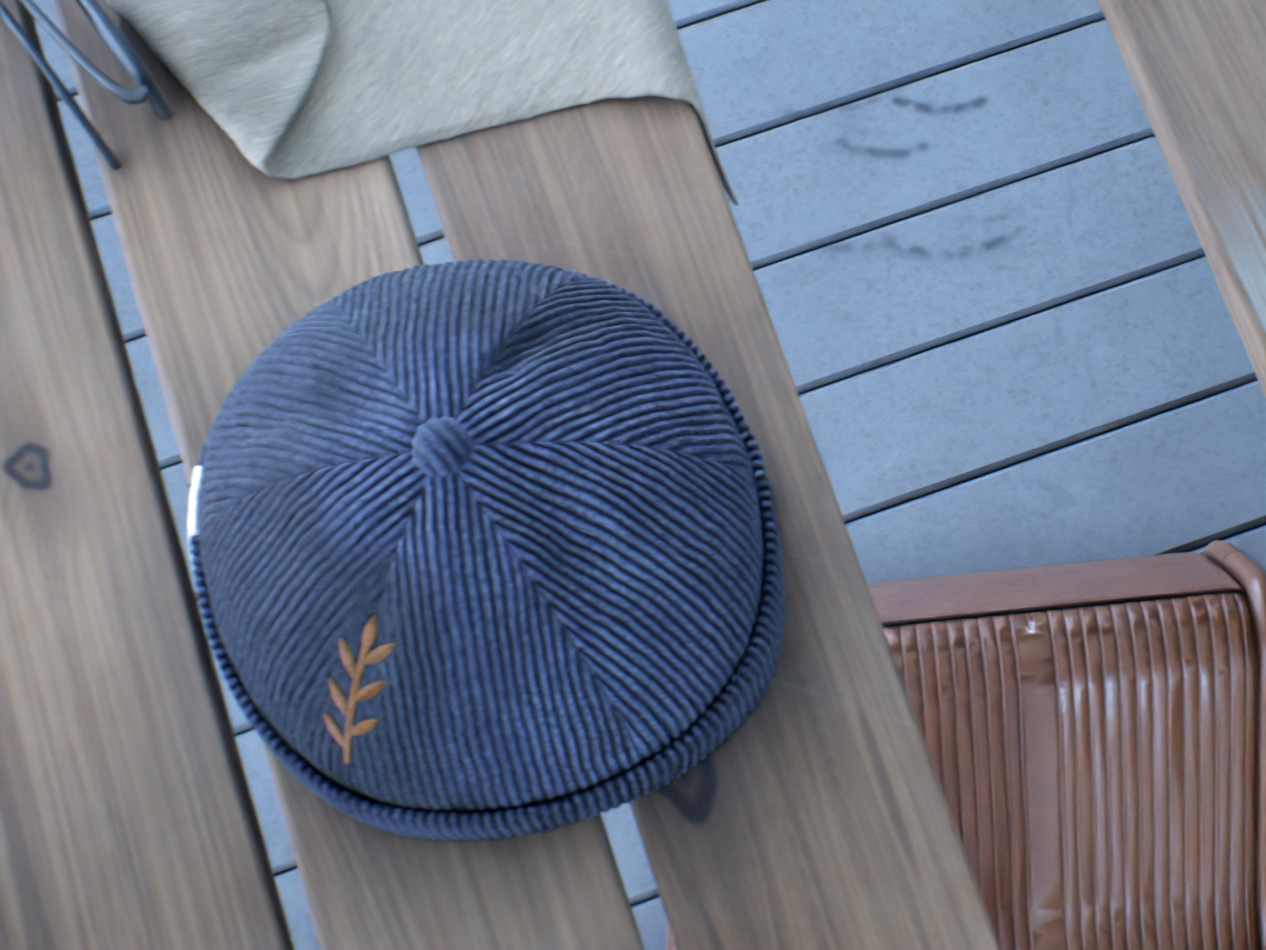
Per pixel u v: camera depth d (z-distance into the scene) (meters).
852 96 1.974
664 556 0.990
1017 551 1.860
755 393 1.105
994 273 1.927
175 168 1.139
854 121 1.966
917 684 1.623
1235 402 1.895
